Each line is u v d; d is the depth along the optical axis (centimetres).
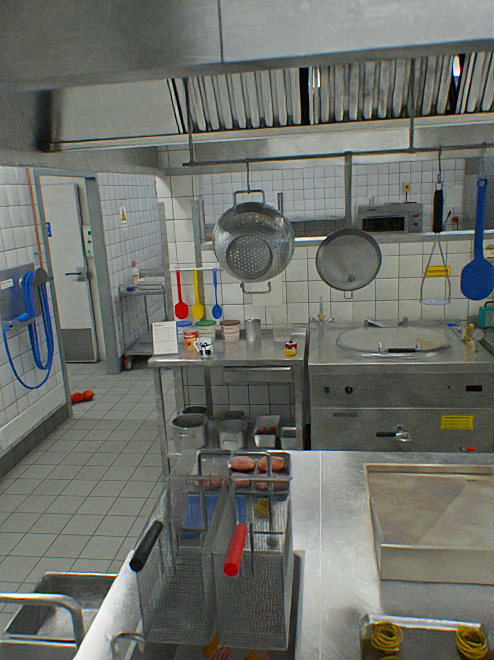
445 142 347.3
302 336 377.4
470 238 355.8
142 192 685.3
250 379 337.6
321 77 184.4
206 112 200.5
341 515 154.2
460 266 361.5
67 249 605.9
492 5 52.3
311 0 54.2
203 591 108.6
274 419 384.5
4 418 381.4
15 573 281.1
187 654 141.1
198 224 377.4
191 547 143.8
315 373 302.3
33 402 419.7
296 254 373.9
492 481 171.4
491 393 291.8
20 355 403.2
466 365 289.6
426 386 295.6
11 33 58.8
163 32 56.8
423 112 190.8
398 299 372.5
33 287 420.5
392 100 189.7
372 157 351.6
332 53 55.2
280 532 135.4
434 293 368.2
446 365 291.1
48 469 388.7
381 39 54.3
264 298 384.3
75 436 440.8
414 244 361.8
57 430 454.0
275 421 384.6
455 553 124.0
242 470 179.9
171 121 200.4
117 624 119.2
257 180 811.3
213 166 366.2
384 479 176.0
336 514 154.8
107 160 281.4
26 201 415.3
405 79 185.8
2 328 381.1
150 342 627.1
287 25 55.1
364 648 108.2
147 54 57.5
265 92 189.7
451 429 299.8
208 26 56.1
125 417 473.4
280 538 145.5
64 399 465.5
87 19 57.4
